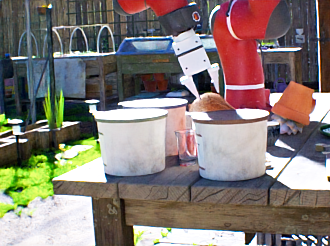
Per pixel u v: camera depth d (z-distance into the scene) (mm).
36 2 11624
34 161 5462
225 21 2076
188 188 1218
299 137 1669
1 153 5235
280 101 1703
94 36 11294
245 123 1210
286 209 1268
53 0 11504
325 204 1133
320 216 1247
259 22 1987
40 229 3557
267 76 10418
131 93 10305
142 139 1304
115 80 9960
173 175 1306
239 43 2150
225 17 2074
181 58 1560
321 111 2137
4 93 8596
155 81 9909
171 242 3249
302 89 1682
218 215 1317
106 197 1277
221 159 1229
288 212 1268
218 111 1347
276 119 1728
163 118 1331
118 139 1302
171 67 7721
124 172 1314
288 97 1689
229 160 1225
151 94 8197
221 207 1313
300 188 1150
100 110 8962
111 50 11253
